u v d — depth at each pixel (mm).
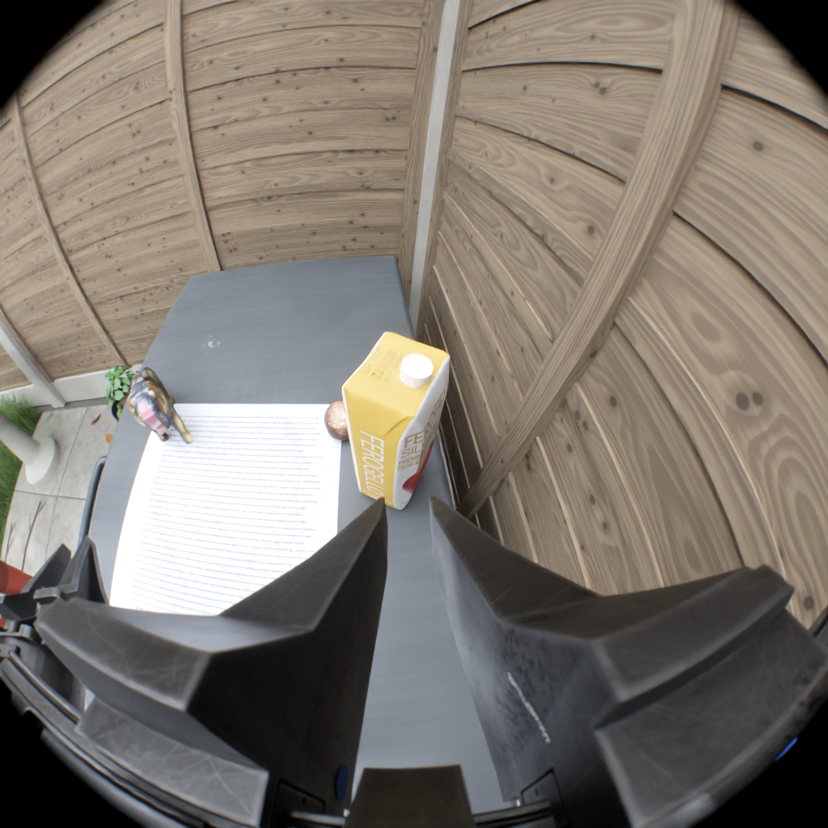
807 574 63
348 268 641
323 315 537
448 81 452
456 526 68
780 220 75
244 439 375
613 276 206
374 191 688
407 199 706
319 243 775
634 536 212
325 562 54
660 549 185
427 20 340
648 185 149
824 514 62
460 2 290
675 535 173
